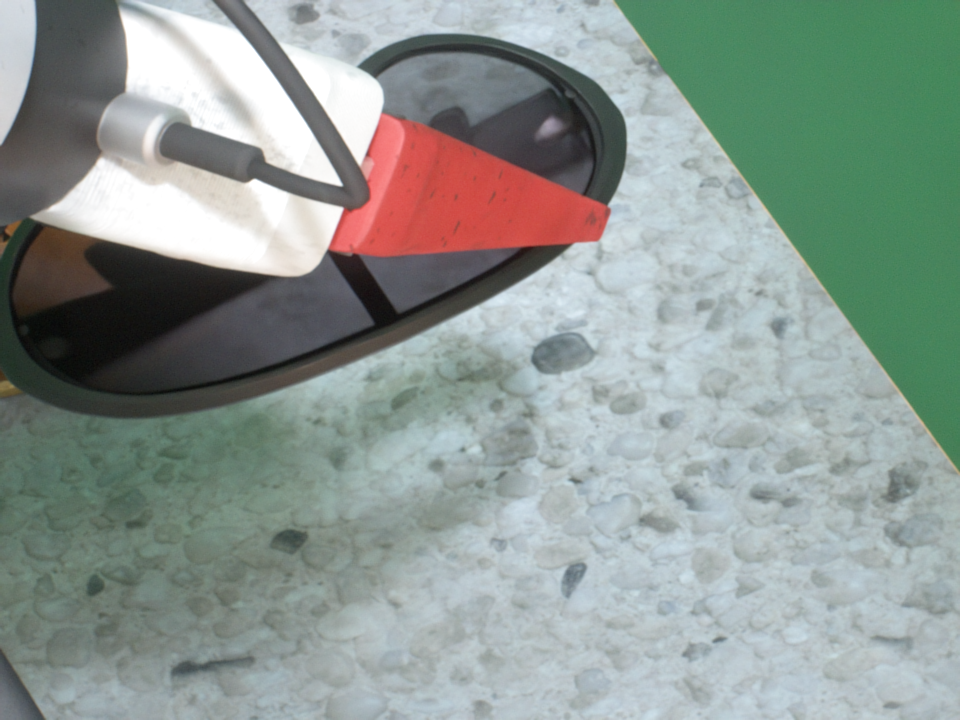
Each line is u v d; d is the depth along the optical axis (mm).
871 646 695
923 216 647
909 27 586
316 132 302
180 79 323
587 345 768
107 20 318
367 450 742
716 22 750
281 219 333
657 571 713
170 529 722
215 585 709
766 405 752
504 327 773
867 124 655
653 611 703
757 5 699
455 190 379
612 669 690
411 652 694
